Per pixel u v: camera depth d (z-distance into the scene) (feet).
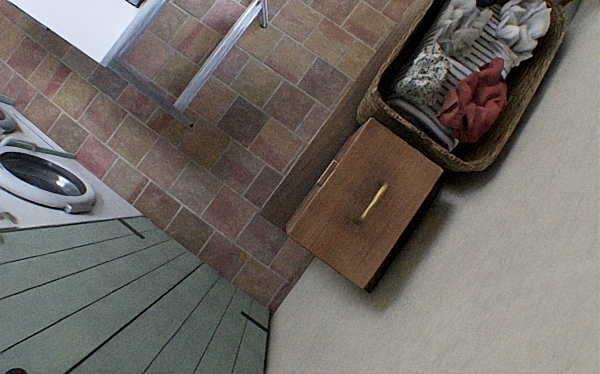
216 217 4.603
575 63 1.437
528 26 1.537
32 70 4.765
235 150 4.684
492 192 1.477
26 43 4.803
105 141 4.677
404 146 1.527
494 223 1.315
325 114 4.740
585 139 1.089
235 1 4.883
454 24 1.524
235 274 4.540
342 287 2.518
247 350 2.824
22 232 2.115
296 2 4.883
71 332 1.649
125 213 4.066
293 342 2.673
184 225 4.590
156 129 4.699
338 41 4.838
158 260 3.335
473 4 1.501
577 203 0.957
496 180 1.509
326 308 2.522
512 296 0.978
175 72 4.775
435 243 1.669
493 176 1.557
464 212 1.600
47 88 4.741
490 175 1.590
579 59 1.421
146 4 2.296
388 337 1.480
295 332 2.811
